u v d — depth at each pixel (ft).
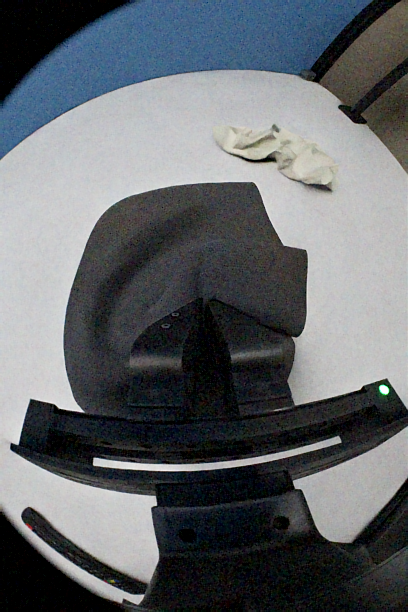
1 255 0.243
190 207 0.450
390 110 2.509
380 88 0.725
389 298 0.809
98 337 0.356
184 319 0.302
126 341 0.420
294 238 0.652
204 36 0.352
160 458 0.192
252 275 0.483
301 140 0.685
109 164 0.431
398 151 3.165
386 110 2.473
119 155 0.445
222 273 0.462
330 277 0.688
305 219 0.683
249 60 0.665
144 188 0.479
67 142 0.344
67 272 0.370
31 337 0.299
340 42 0.559
